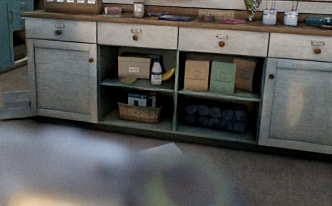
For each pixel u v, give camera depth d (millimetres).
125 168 262
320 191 1669
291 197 1612
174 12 2304
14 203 241
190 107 2152
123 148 303
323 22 1969
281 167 1881
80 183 258
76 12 2176
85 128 2280
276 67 1858
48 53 2165
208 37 1901
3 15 3403
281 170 1849
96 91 2135
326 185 1723
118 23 2005
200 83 2060
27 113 2428
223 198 261
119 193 257
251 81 2081
